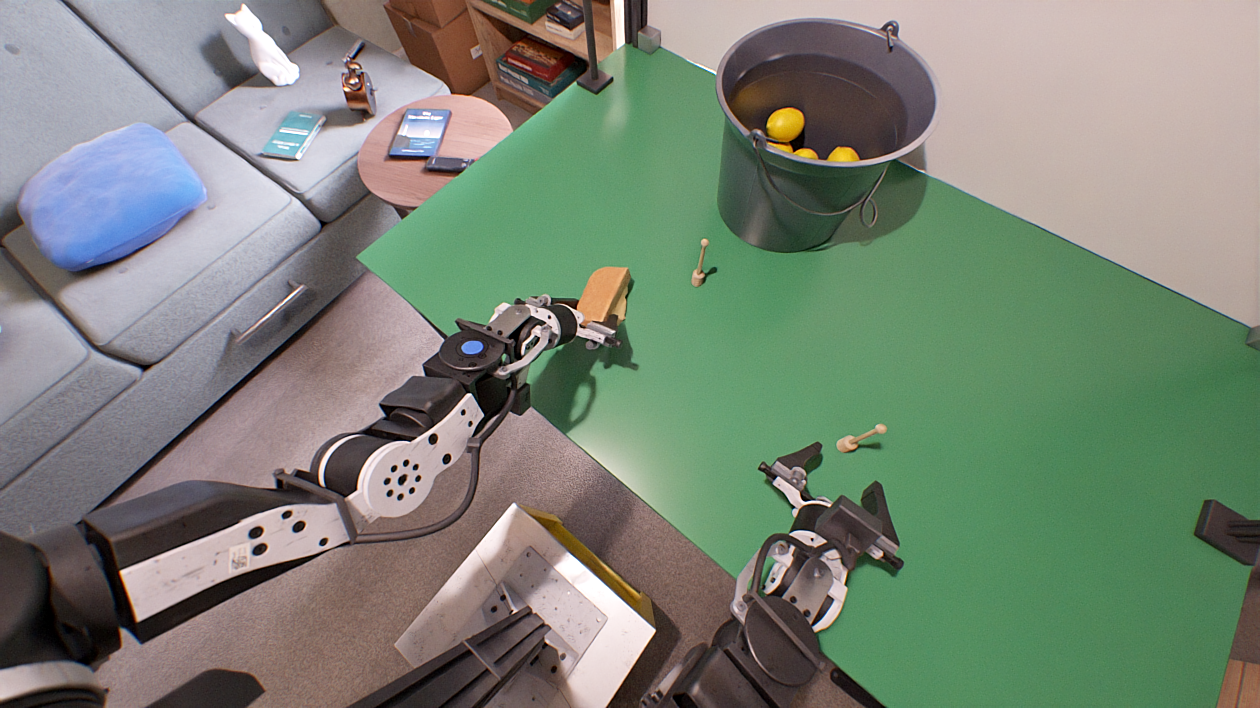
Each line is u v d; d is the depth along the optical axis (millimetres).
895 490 604
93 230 1106
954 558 568
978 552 570
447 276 768
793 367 681
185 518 238
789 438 637
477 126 1252
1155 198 645
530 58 1786
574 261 773
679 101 928
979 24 630
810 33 668
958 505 594
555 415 661
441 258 784
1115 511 585
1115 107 603
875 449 627
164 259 1186
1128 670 516
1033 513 587
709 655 331
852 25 651
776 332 706
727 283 745
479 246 792
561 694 737
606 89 951
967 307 713
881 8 689
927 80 604
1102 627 534
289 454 1398
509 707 724
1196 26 511
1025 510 589
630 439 643
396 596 1227
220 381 1382
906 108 630
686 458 630
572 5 1529
